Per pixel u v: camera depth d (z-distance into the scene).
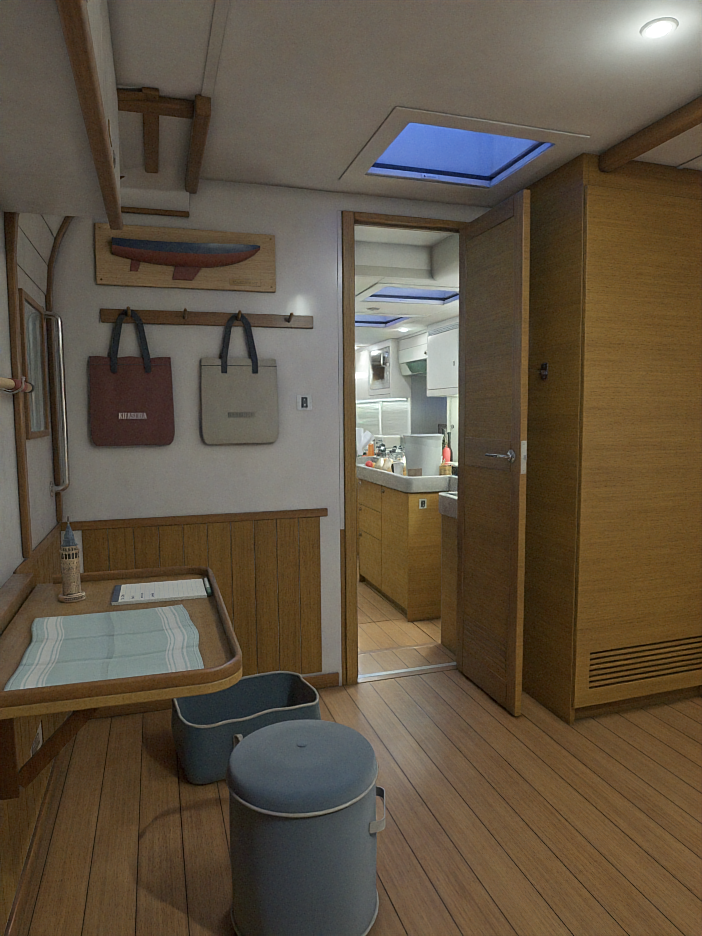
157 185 2.278
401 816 1.801
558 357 2.305
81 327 2.268
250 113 1.831
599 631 2.294
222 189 2.370
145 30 1.418
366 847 1.340
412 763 2.079
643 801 1.851
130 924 1.411
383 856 1.635
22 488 1.668
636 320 2.220
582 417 2.193
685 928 1.380
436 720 2.372
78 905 1.466
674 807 1.818
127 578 1.632
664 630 2.386
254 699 2.316
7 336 1.604
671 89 1.695
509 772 2.018
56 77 0.958
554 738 2.227
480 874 1.565
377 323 5.124
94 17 0.945
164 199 2.307
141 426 2.325
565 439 2.284
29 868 1.528
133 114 1.812
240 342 2.442
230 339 2.430
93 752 2.155
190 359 2.392
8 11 0.794
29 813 1.599
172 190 2.301
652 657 2.382
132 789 1.938
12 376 1.638
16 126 1.119
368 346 6.534
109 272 2.265
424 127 2.371
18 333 1.642
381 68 1.595
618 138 2.009
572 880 1.537
